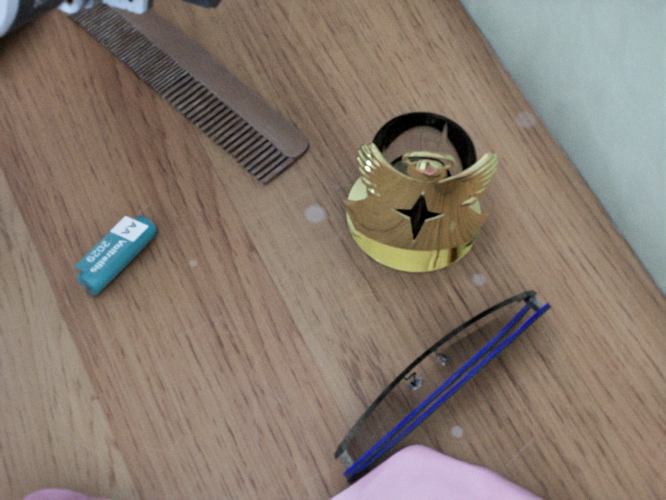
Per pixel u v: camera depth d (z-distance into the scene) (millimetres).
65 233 661
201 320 638
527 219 678
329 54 733
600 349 639
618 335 643
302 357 629
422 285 654
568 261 665
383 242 652
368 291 651
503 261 664
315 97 716
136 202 673
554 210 682
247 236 665
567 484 600
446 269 660
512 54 722
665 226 632
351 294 649
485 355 634
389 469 585
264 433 607
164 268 653
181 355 627
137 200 674
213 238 664
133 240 640
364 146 596
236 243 663
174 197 676
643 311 651
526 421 616
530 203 684
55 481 590
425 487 578
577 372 631
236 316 640
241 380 621
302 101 714
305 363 628
